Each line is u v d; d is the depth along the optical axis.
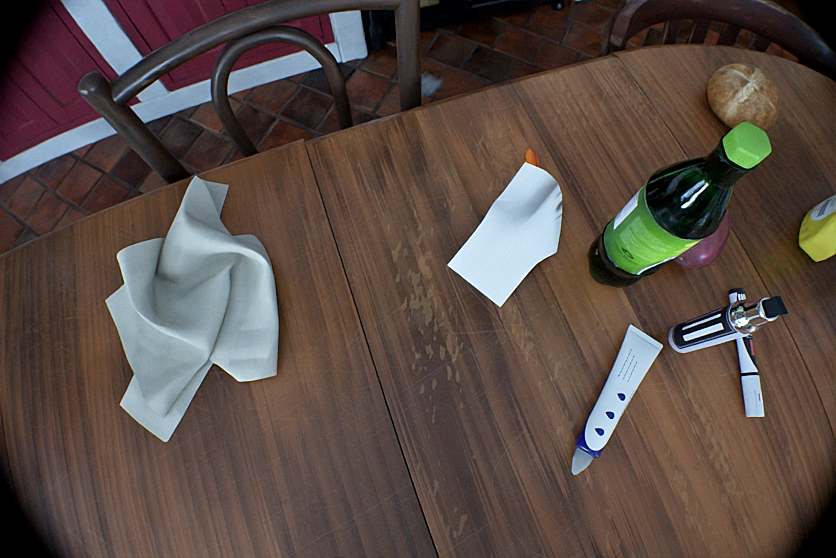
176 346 0.410
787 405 0.388
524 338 0.417
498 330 0.420
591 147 0.492
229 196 0.475
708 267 0.440
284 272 0.443
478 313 0.426
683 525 0.355
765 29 0.606
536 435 0.387
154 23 1.135
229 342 0.406
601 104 0.514
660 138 0.496
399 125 0.505
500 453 0.382
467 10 1.447
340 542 0.357
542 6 1.623
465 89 1.474
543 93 0.520
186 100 1.433
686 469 0.372
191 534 0.358
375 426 0.391
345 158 0.490
